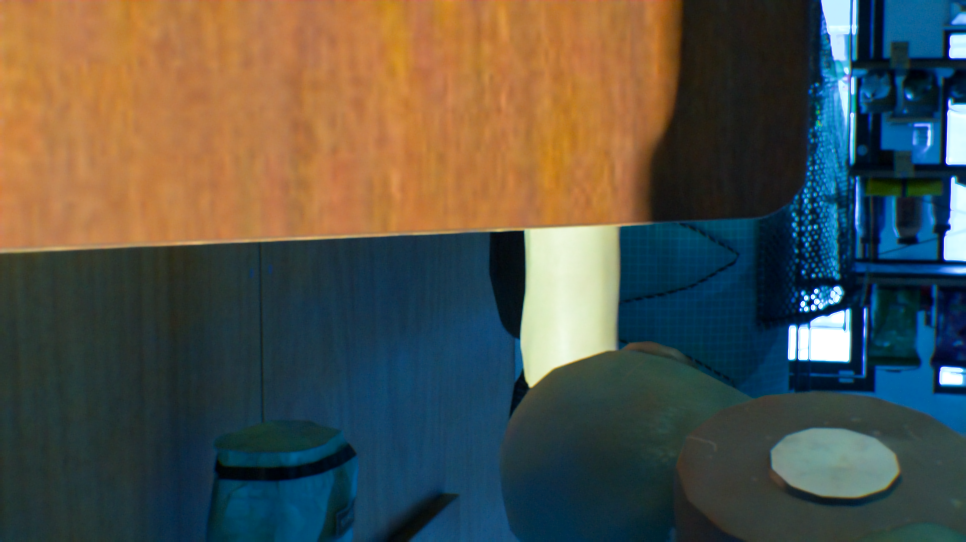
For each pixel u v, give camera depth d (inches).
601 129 6.60
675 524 3.73
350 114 5.86
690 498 3.54
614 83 6.63
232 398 41.13
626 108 6.68
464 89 6.16
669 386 4.08
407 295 57.57
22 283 30.39
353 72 5.85
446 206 6.15
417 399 59.24
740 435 3.79
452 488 64.94
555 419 4.13
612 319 17.89
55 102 5.17
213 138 5.53
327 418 48.84
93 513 33.51
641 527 3.79
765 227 45.56
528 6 6.32
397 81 5.97
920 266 169.49
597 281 17.58
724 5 6.98
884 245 249.23
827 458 3.65
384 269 54.60
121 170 5.33
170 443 37.35
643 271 44.91
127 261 34.89
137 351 35.48
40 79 5.13
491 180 6.28
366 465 53.00
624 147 6.69
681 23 6.83
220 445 36.17
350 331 50.96
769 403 3.93
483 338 69.99
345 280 50.33
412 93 6.02
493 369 72.15
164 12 5.38
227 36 5.53
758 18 7.12
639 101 6.72
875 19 247.29
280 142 5.69
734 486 3.58
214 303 39.82
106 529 34.12
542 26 6.37
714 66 6.97
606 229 17.67
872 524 3.40
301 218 5.77
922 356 249.23
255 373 42.73
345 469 36.81
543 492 4.07
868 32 248.33
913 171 153.93
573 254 17.54
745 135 7.12
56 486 31.88
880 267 168.22
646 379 4.11
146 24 5.34
